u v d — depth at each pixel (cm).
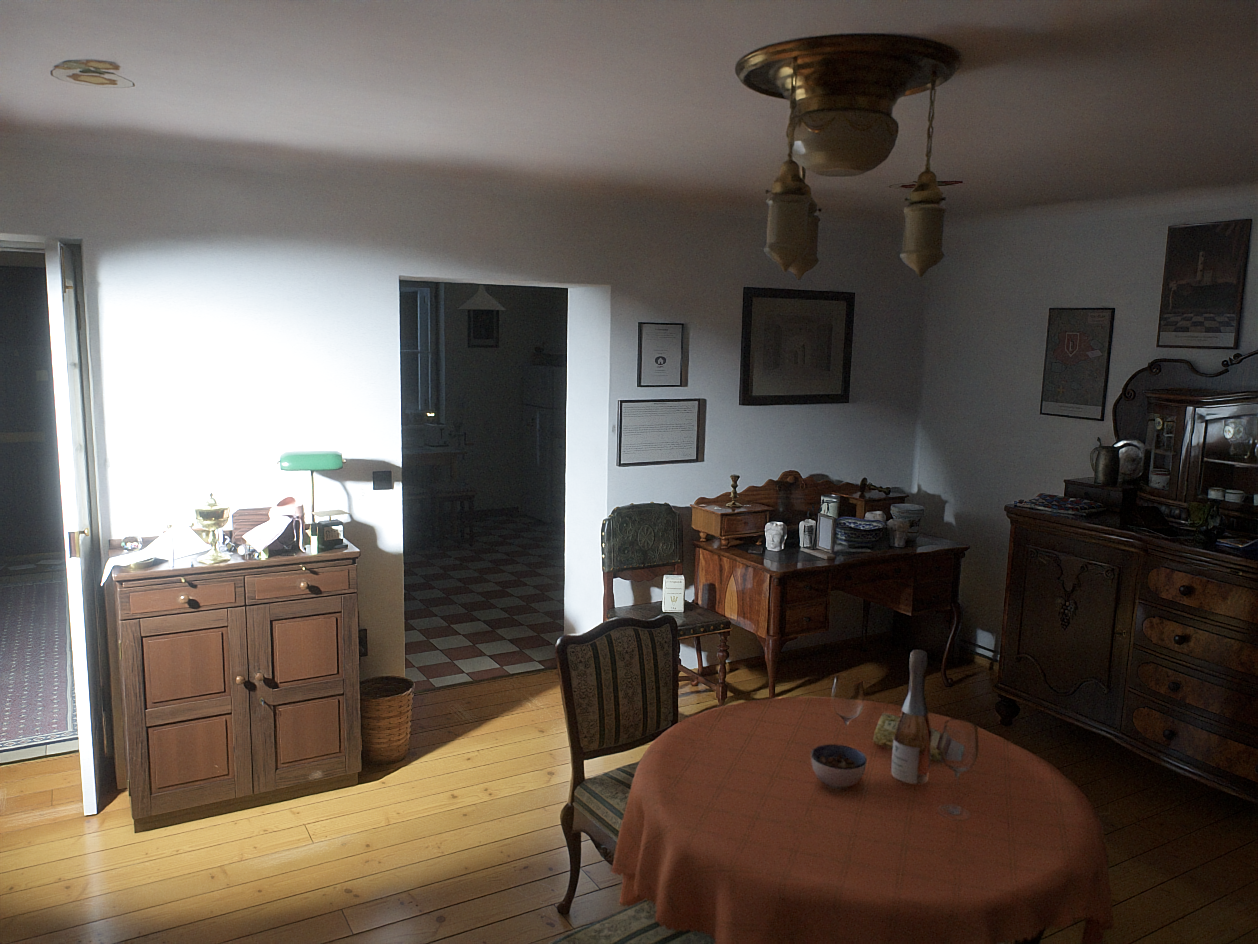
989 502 525.3
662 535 470.3
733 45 219.9
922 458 564.8
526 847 337.6
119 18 210.4
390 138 341.0
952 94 260.3
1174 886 322.8
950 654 531.9
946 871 190.3
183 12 205.4
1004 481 516.0
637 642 301.8
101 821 348.4
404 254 398.7
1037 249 490.5
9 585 643.5
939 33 207.7
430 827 349.5
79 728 345.5
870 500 507.8
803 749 244.4
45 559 714.0
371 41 223.9
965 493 539.0
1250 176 378.8
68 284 362.1
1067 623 415.1
